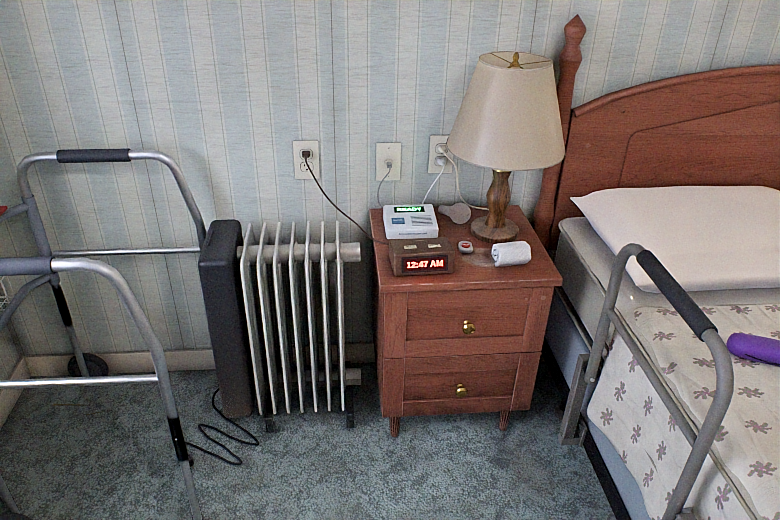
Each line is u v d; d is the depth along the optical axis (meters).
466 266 1.530
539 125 1.405
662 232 1.448
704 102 1.658
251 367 1.794
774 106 1.676
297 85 1.593
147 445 1.782
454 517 1.600
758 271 1.402
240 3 1.474
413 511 1.614
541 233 1.826
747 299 1.424
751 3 1.579
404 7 1.513
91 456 1.742
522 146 1.408
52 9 1.441
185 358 2.028
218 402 1.936
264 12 1.490
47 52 1.492
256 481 1.684
